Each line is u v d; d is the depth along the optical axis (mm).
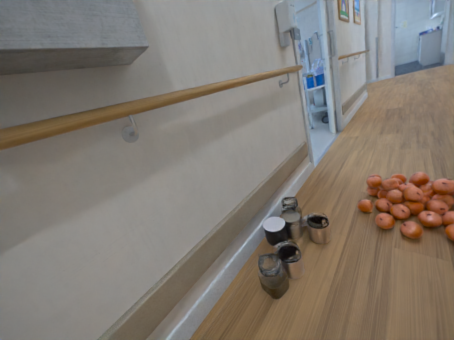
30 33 338
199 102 789
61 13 367
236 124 966
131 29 461
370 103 3461
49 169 460
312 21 3958
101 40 416
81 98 502
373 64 5605
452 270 721
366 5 5185
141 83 614
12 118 415
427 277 723
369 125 2424
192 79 760
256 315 772
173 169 708
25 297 436
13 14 323
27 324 440
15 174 420
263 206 1175
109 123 551
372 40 5402
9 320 419
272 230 998
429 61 5783
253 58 1057
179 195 730
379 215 970
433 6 5902
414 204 972
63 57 408
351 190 1331
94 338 538
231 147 943
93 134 523
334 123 2458
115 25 436
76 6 384
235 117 959
